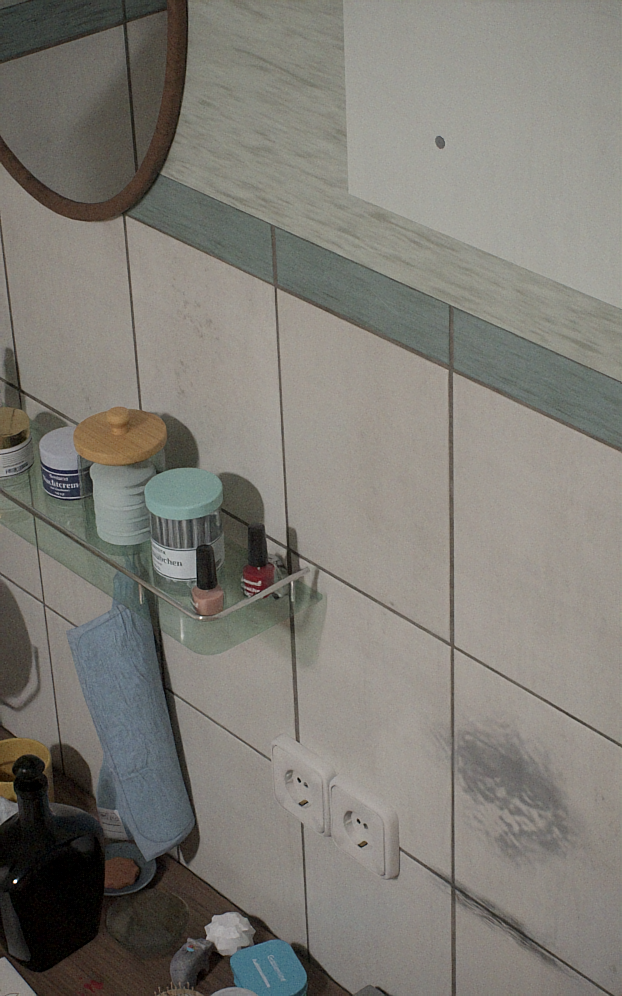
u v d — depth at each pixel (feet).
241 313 6.137
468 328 5.426
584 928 5.983
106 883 7.470
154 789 7.247
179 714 7.250
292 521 6.328
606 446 5.208
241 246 6.020
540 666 5.707
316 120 5.575
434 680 6.085
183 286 6.305
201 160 6.012
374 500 5.987
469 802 6.175
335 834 6.698
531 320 5.241
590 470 5.279
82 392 6.958
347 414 5.935
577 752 5.722
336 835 6.696
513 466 5.490
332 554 6.236
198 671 7.052
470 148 5.177
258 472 6.367
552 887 6.025
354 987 7.045
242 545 6.576
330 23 5.395
